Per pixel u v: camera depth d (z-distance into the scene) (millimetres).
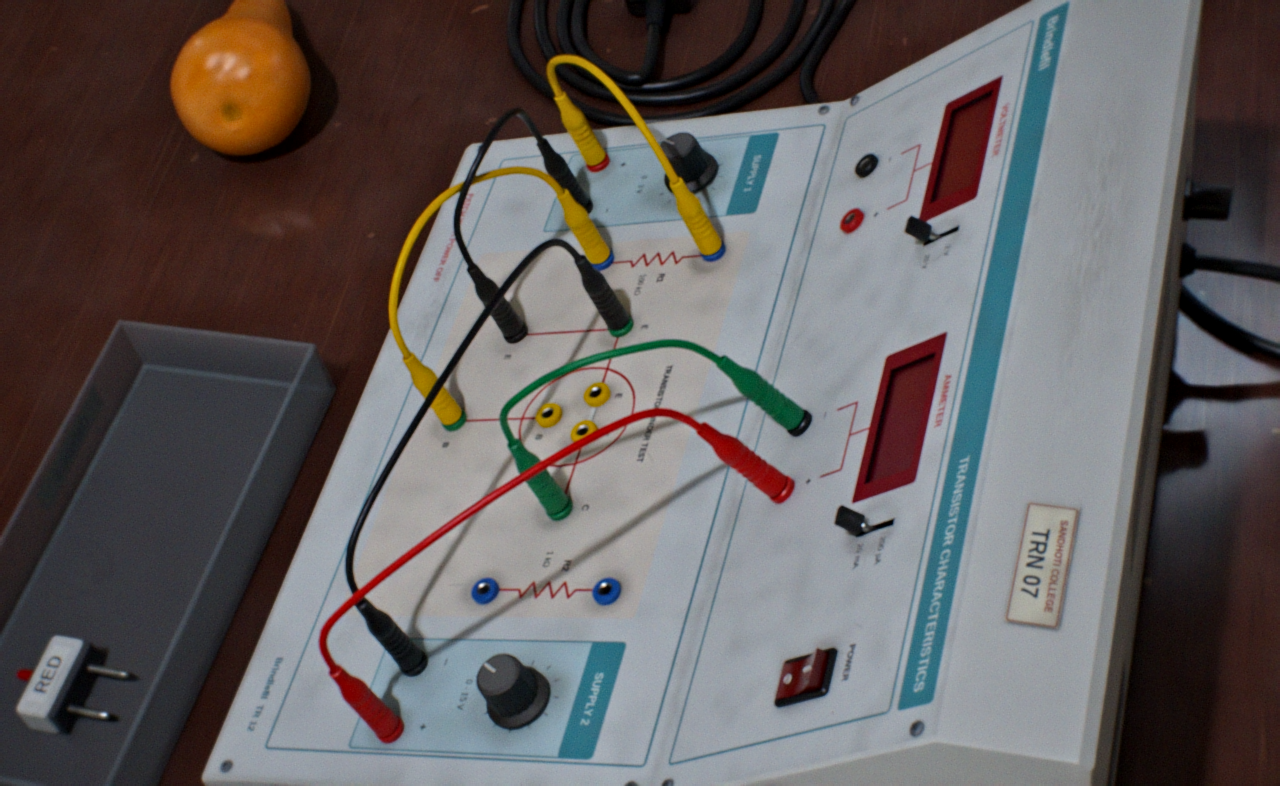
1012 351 670
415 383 811
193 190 1014
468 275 890
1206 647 763
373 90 1038
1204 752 737
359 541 810
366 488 829
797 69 995
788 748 637
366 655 769
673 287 833
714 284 824
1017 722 587
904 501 666
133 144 1043
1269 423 821
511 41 1034
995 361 673
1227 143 918
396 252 963
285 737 759
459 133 1007
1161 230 694
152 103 1061
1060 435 646
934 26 997
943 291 721
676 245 849
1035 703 590
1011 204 721
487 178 808
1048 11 780
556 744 707
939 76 815
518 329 846
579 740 704
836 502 695
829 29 1000
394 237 970
